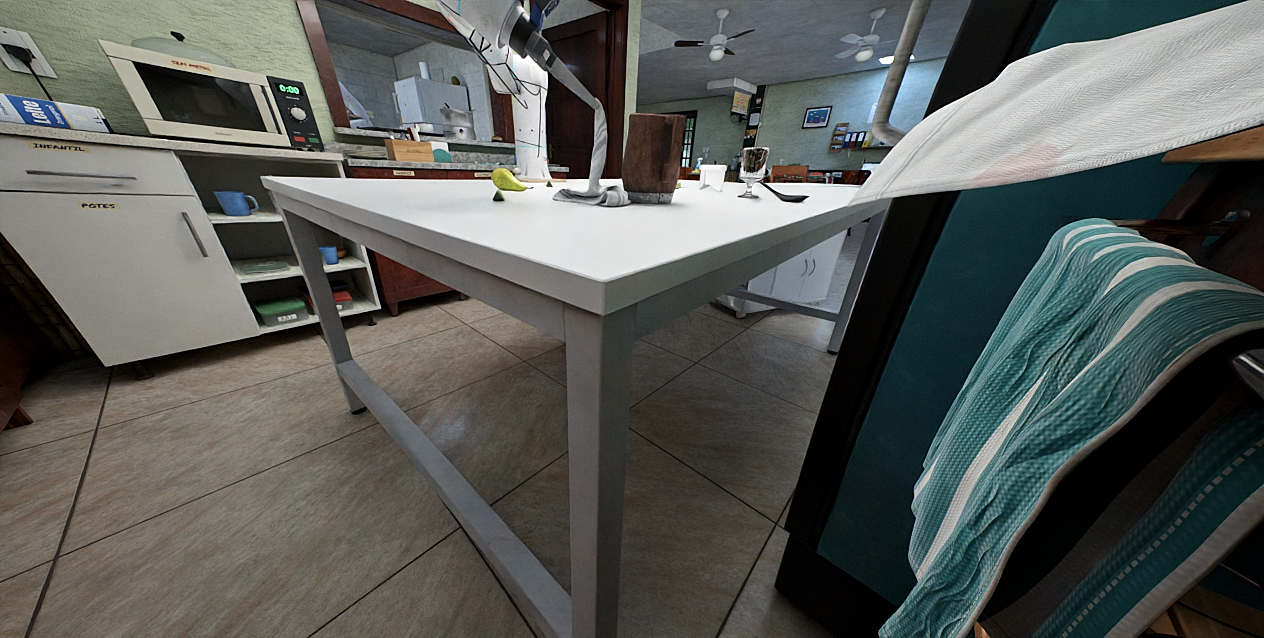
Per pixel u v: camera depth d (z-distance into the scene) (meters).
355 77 6.196
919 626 0.194
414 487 1.057
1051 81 0.113
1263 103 0.070
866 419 0.582
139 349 1.471
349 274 2.212
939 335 0.493
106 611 0.812
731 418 1.381
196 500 1.029
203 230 1.483
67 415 1.348
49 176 1.261
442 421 1.317
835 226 0.889
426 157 2.120
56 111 1.287
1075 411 0.134
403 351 1.782
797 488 0.700
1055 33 0.383
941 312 0.486
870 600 0.668
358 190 0.825
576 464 0.383
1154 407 0.143
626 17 3.175
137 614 0.803
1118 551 0.131
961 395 0.319
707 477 1.117
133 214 1.371
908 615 0.199
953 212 0.454
